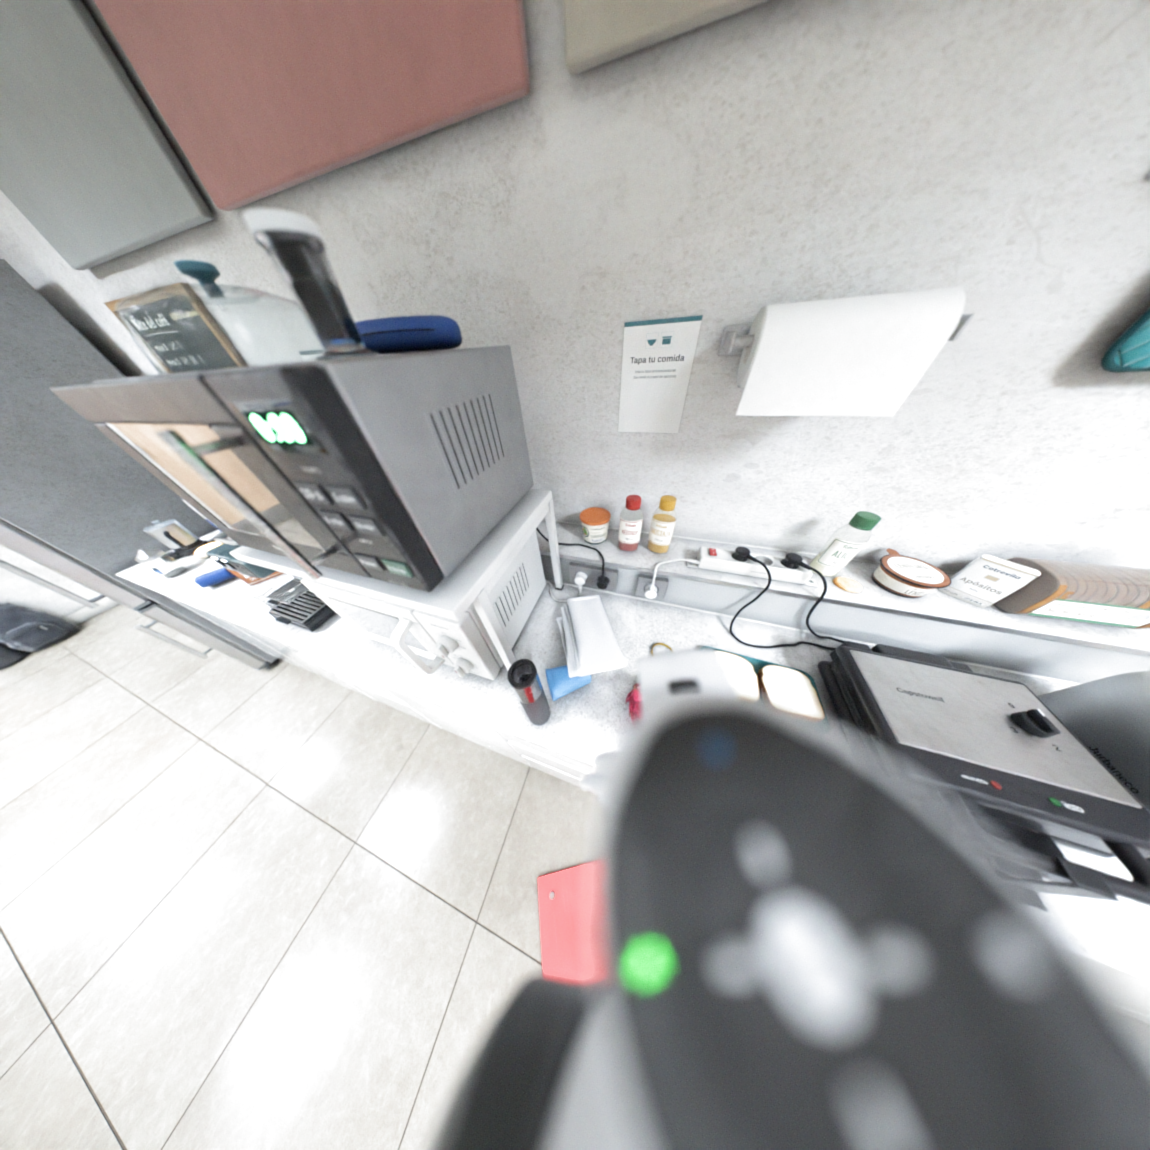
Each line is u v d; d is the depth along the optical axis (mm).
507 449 478
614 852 54
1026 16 261
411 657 525
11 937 893
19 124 577
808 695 535
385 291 604
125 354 1040
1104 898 293
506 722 558
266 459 265
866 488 568
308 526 338
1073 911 340
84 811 1148
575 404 640
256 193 530
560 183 422
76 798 1185
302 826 1071
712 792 53
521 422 510
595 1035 78
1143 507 458
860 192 349
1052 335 375
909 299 330
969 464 492
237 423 242
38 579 956
